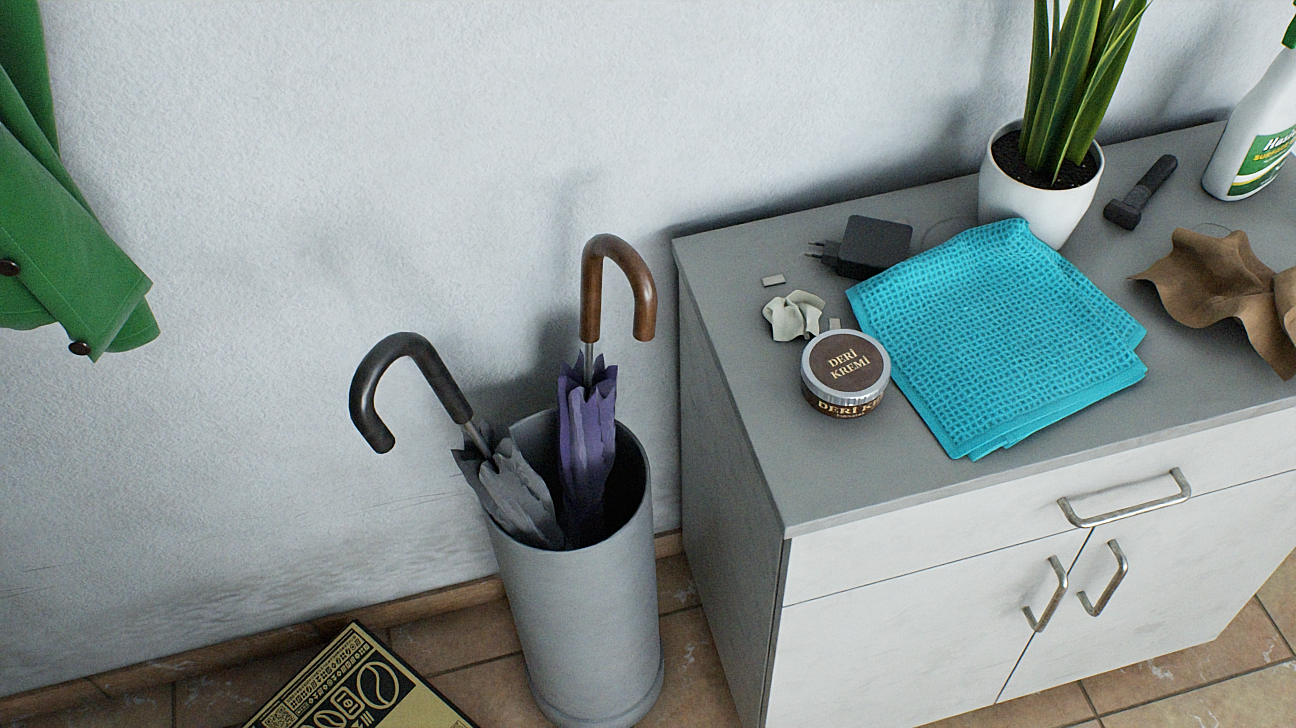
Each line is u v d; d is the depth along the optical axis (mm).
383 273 1219
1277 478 1256
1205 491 1229
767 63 1136
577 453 1317
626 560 1313
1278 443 1183
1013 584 1289
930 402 1100
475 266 1248
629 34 1066
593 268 1138
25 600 1506
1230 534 1352
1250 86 1357
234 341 1238
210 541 1513
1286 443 1188
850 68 1170
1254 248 1222
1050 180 1157
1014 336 1130
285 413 1353
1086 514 1191
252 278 1175
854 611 1227
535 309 1328
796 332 1159
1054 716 1678
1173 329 1156
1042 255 1164
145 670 1707
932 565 1187
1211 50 1291
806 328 1154
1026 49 1214
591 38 1058
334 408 1370
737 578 1381
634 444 1342
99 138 1001
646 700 1660
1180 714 1673
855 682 1401
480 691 1732
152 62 959
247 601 1652
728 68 1128
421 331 1305
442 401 1109
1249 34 1287
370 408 1007
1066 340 1125
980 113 1271
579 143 1152
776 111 1189
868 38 1145
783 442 1087
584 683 1531
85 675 1693
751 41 1109
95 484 1361
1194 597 1497
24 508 1361
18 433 1259
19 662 1618
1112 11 1067
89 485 1360
